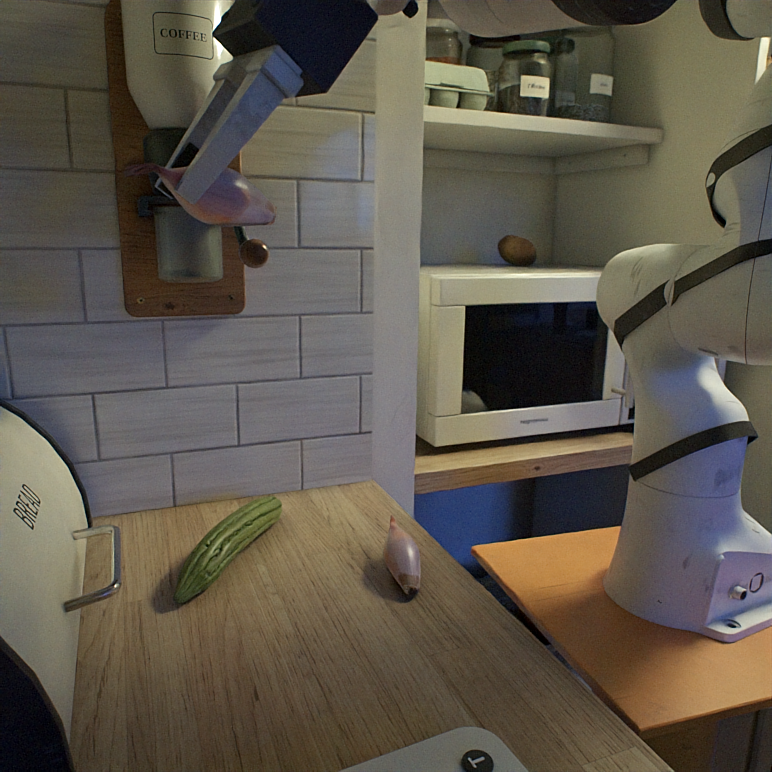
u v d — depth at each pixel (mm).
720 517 663
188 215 669
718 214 695
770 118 627
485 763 365
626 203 1210
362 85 722
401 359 823
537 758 395
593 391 1056
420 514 1458
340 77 711
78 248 652
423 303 956
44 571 450
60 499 574
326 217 740
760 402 1056
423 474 896
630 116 1184
